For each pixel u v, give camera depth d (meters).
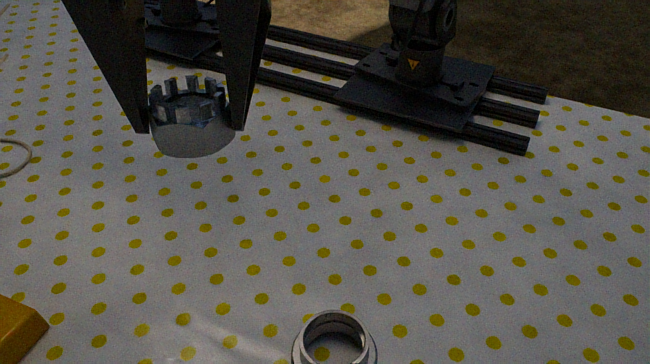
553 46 2.597
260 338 0.509
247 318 0.526
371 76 0.815
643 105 2.207
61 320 0.525
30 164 0.707
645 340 0.506
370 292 0.549
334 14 2.881
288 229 0.616
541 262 0.578
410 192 0.663
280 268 0.573
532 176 0.685
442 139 0.744
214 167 0.701
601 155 0.716
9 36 0.987
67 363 0.490
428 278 0.562
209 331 0.515
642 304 0.536
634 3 2.975
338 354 0.496
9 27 1.015
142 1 0.330
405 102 0.767
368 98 0.775
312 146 0.734
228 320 0.524
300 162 0.708
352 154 0.720
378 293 0.548
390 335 0.511
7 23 1.028
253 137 0.750
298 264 0.577
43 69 0.895
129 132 0.760
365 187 0.670
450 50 2.571
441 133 0.752
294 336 0.510
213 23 0.937
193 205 0.647
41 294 0.549
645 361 0.490
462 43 2.624
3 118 0.787
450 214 0.633
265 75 0.839
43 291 0.551
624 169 0.694
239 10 0.277
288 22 2.809
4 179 0.684
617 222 0.623
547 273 0.567
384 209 0.640
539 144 0.735
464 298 0.543
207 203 0.649
